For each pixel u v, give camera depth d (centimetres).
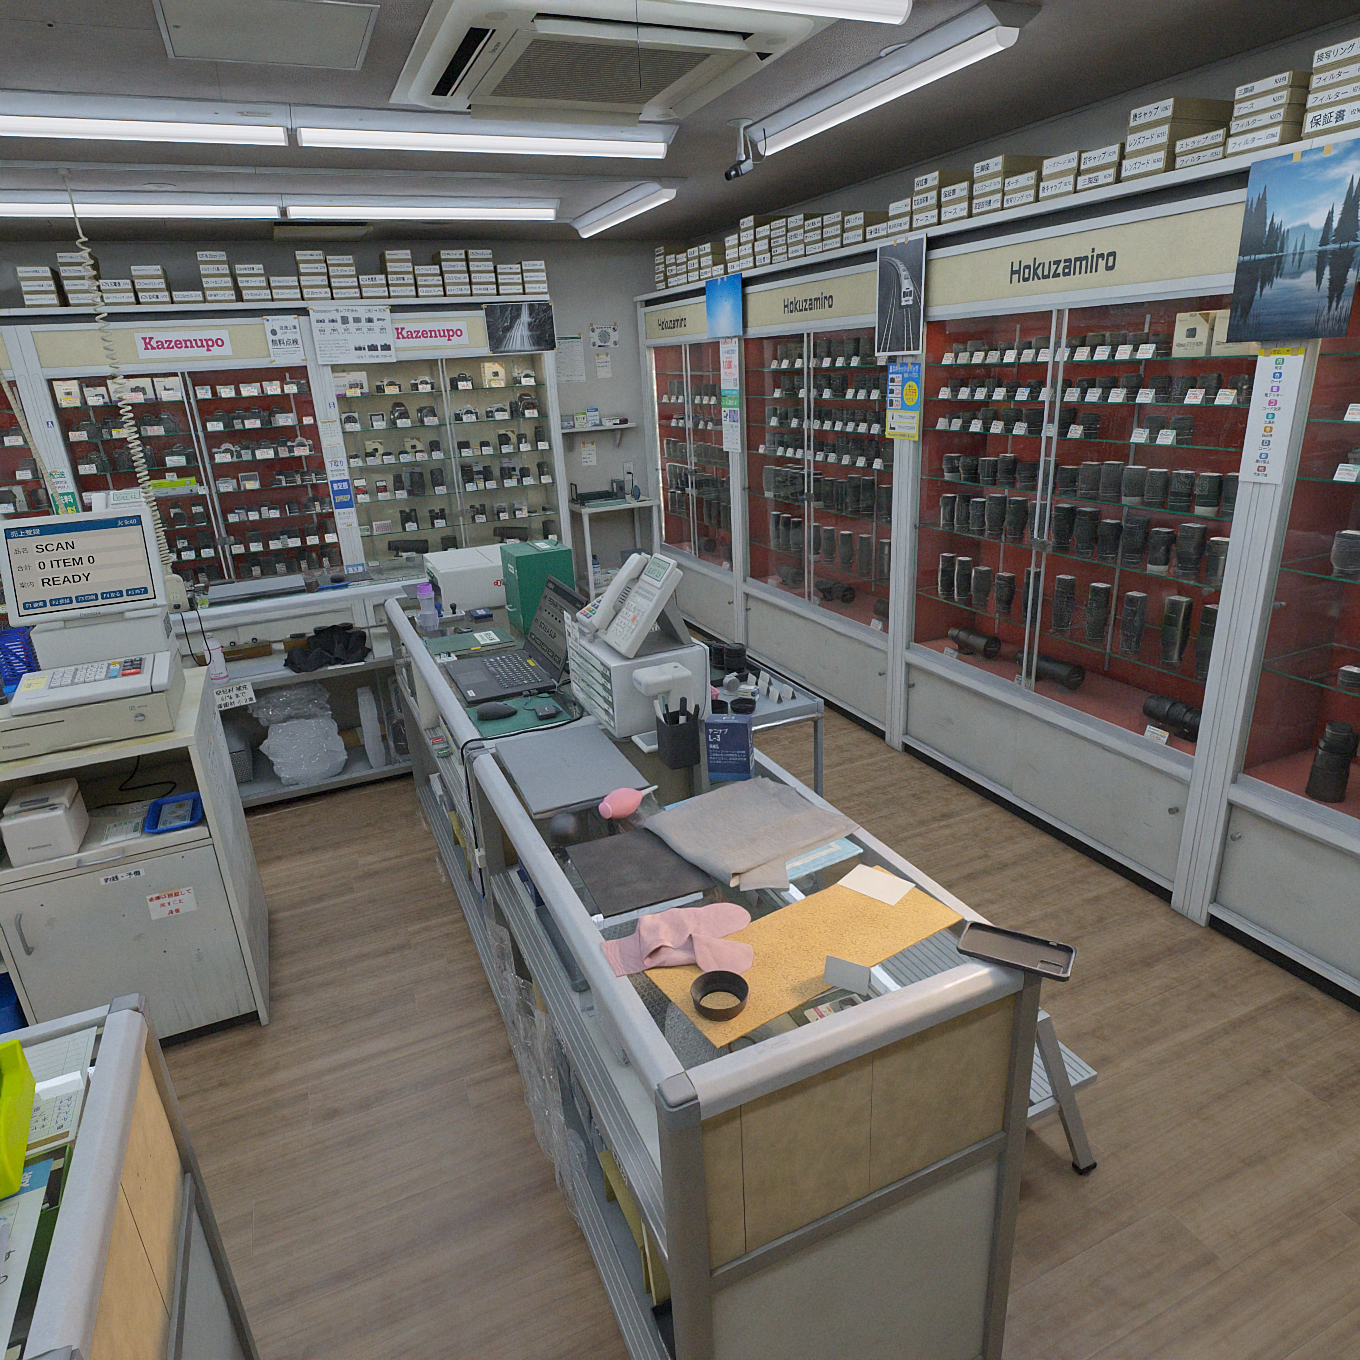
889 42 234.2
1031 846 324.8
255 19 195.4
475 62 221.1
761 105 286.5
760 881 148.3
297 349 482.9
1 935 221.2
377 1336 171.6
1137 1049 230.0
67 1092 113.9
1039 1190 193.4
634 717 208.7
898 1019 118.4
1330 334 209.7
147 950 236.7
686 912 140.0
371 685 442.8
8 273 459.9
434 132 280.3
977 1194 139.8
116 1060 117.5
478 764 201.5
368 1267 185.0
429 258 537.8
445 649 278.2
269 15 193.7
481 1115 221.2
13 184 335.1
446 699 240.5
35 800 223.0
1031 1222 186.5
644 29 206.3
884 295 353.5
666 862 156.1
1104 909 286.8
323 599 366.4
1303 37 245.2
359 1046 246.3
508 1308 175.4
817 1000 166.5
